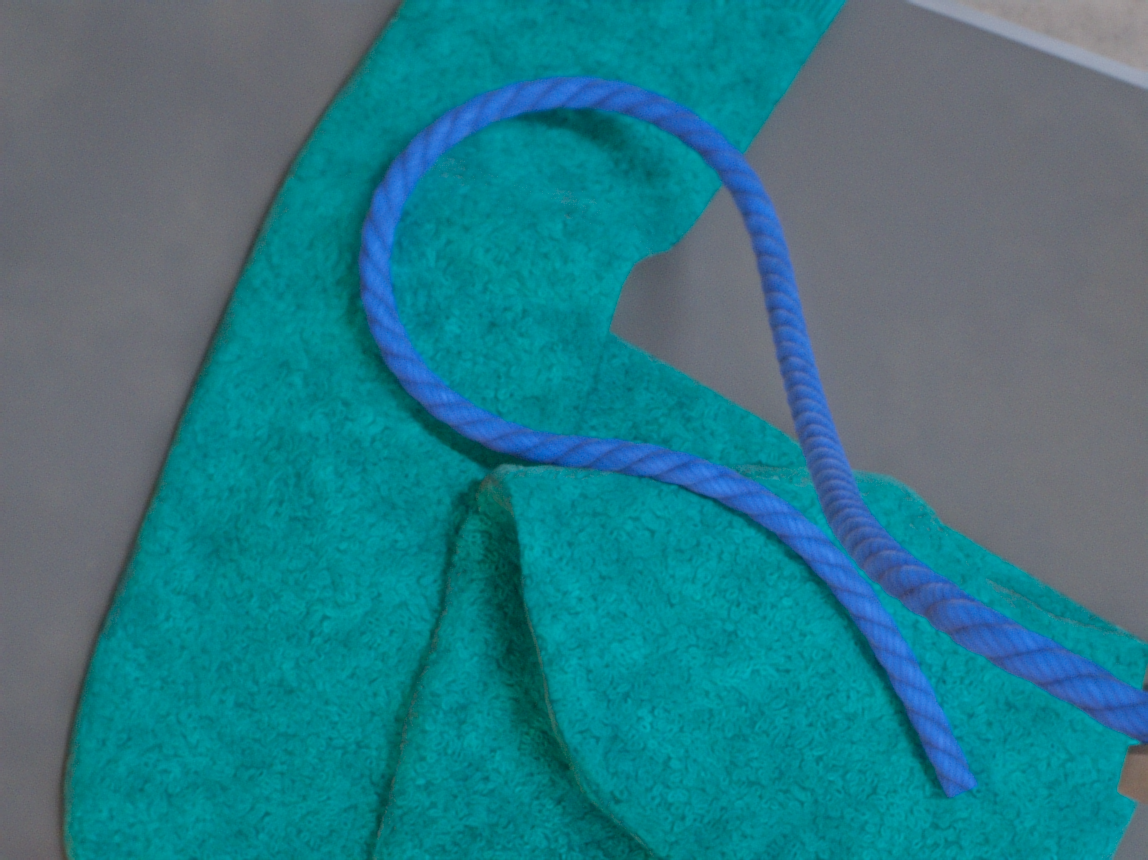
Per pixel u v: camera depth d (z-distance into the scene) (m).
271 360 0.662
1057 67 0.678
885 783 0.634
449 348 0.655
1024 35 0.680
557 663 0.626
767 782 0.632
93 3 0.680
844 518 0.481
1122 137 0.677
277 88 0.678
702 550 0.631
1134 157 0.676
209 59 0.679
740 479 0.628
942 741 0.627
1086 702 0.425
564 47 0.670
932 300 0.673
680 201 0.667
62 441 0.670
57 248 0.675
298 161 0.671
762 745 0.633
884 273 0.673
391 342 0.647
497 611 0.644
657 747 0.630
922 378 0.671
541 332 0.653
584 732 0.626
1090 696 0.425
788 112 0.677
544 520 0.625
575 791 0.647
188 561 0.658
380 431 0.653
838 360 0.671
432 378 0.645
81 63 0.679
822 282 0.673
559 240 0.647
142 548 0.661
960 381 0.671
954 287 0.673
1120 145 0.676
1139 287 0.673
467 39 0.671
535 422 0.654
